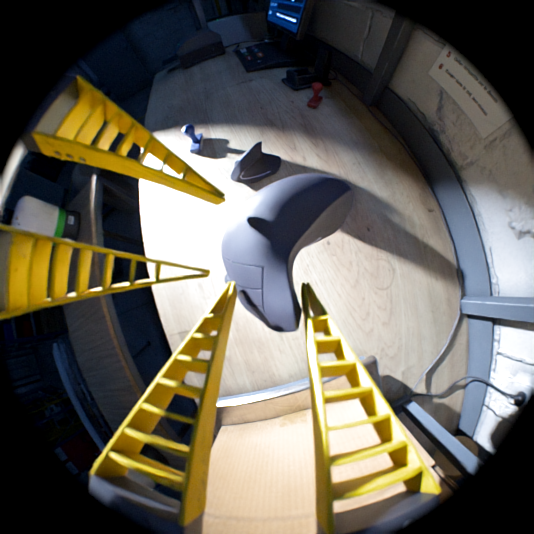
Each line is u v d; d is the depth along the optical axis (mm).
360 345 309
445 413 265
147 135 53
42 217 201
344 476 95
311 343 65
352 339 311
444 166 248
